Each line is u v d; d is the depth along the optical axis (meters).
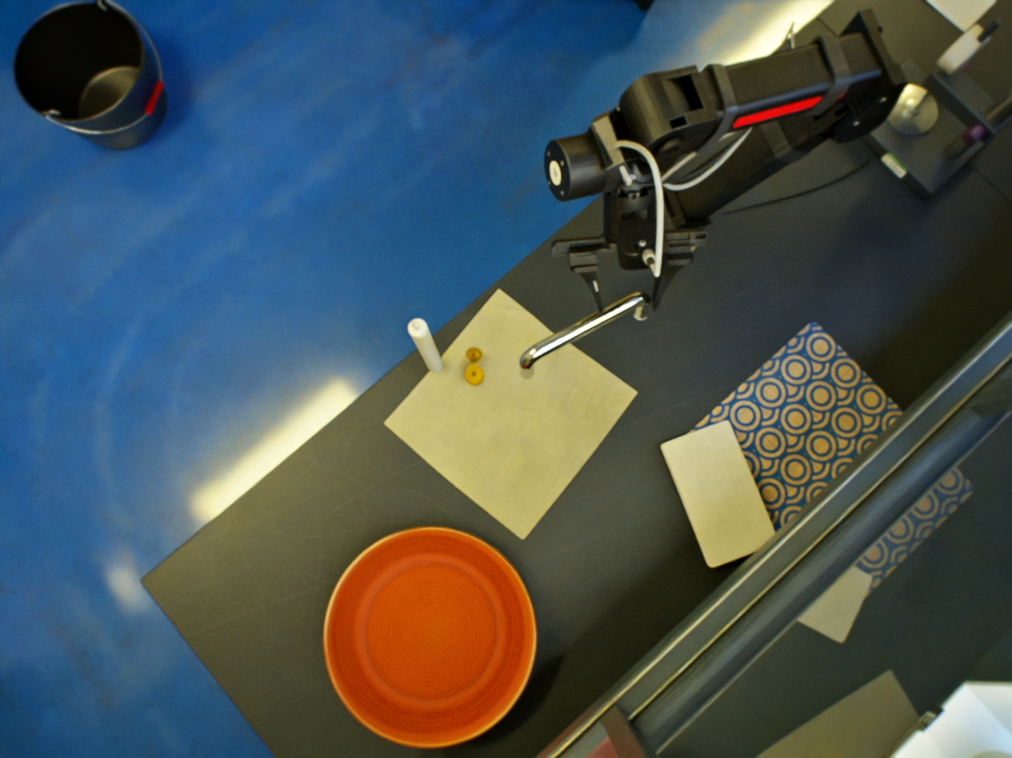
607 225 0.818
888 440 0.813
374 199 2.050
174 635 1.854
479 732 0.966
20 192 2.058
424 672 1.018
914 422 0.824
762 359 1.102
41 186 2.061
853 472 0.811
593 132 0.738
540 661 1.030
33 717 1.821
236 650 1.034
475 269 2.015
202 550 1.057
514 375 1.099
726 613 0.790
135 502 1.911
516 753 1.010
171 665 1.842
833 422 1.082
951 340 1.106
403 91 2.106
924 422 0.824
